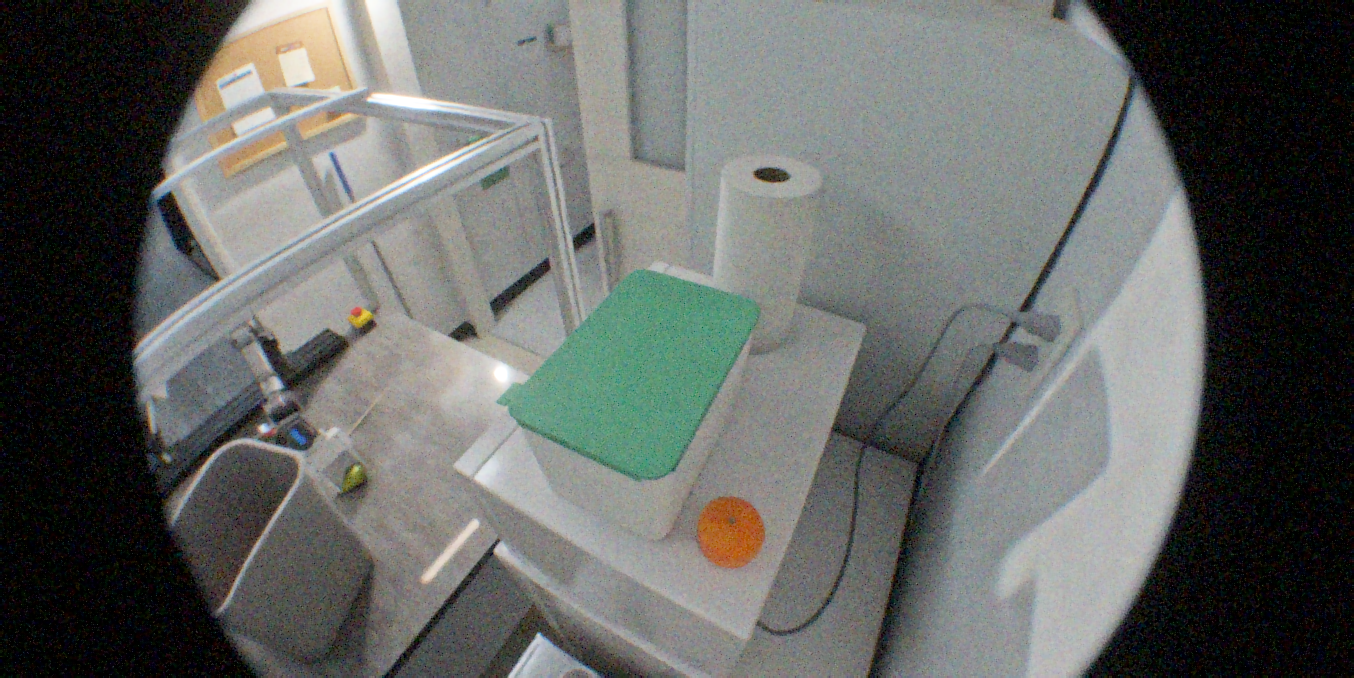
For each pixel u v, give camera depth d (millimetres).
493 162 721
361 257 2018
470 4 2024
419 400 1406
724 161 678
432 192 649
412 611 961
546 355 2662
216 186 1391
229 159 1393
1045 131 456
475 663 1350
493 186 2579
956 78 472
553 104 2762
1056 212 499
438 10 1899
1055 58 408
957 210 559
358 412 1370
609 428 382
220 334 448
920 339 700
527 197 2849
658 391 411
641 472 353
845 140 577
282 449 829
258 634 690
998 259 568
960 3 608
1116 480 279
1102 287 394
